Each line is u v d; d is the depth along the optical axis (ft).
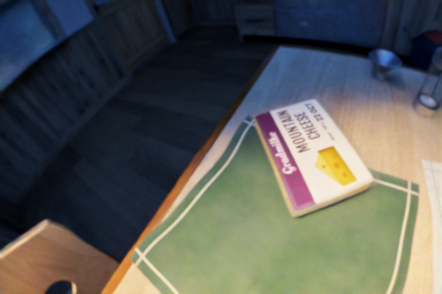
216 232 0.940
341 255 0.722
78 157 5.577
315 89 1.436
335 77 1.479
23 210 4.663
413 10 3.619
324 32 5.817
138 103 6.609
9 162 4.507
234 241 0.892
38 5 4.049
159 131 5.356
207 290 0.764
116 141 5.565
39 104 5.091
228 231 0.930
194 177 1.184
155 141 5.137
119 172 4.730
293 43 6.959
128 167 4.767
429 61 3.154
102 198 4.312
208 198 1.073
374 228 0.745
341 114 1.224
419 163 0.853
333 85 1.422
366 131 1.090
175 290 0.786
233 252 0.858
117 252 3.362
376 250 0.682
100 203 4.228
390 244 0.673
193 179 1.177
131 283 0.835
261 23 6.785
